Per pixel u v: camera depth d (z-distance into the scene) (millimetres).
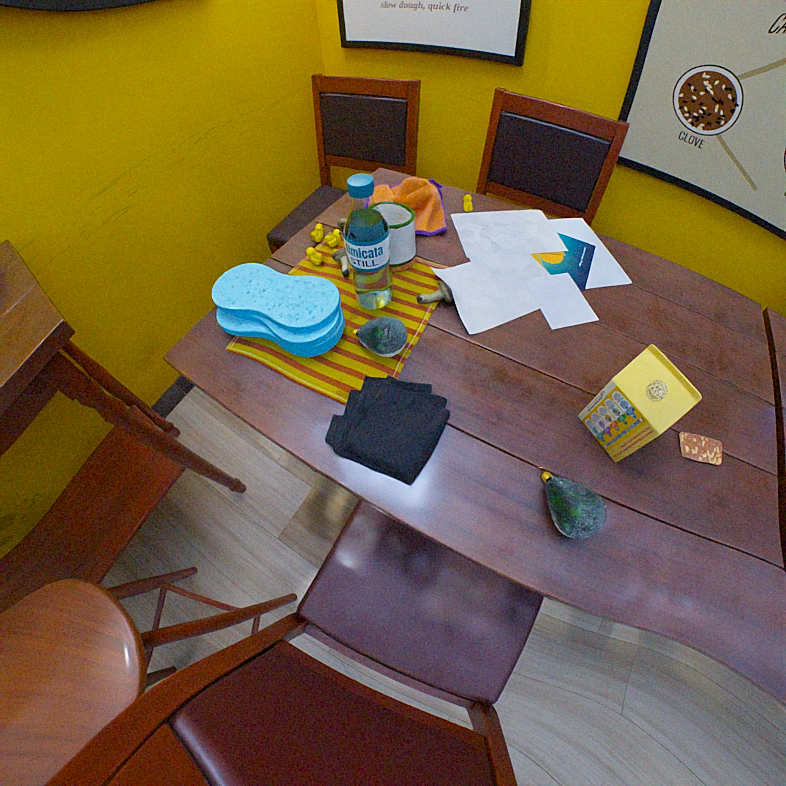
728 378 465
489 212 727
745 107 632
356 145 1222
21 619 344
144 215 890
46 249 655
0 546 702
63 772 160
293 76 1133
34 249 624
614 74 801
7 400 323
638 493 374
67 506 729
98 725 289
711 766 583
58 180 619
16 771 280
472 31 891
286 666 354
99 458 833
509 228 687
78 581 381
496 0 786
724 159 763
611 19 689
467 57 960
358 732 268
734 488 358
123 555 903
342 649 517
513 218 712
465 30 898
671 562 316
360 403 445
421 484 395
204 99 888
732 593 277
